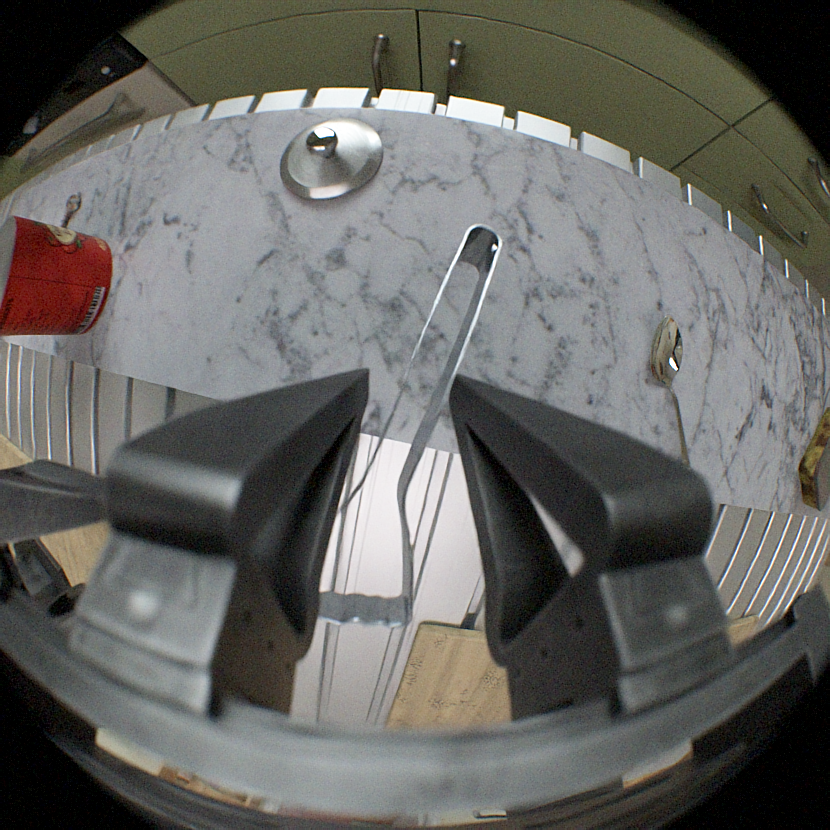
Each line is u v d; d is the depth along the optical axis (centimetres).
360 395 9.5
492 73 29.6
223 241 19.7
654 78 19.3
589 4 12.4
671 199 17.6
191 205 19.4
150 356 21.1
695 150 27.8
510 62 26.5
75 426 22.5
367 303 20.0
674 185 17.4
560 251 18.9
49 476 6.6
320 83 35.4
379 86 31.9
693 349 19.1
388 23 22.2
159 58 20.7
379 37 24.7
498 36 22.1
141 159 18.7
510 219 18.8
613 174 17.7
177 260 20.0
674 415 19.9
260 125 18.3
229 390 21.1
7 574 5.4
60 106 18.0
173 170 18.9
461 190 18.7
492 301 19.6
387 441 21.1
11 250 9.7
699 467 20.3
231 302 20.3
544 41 20.9
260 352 20.7
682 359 19.3
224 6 14.8
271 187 19.1
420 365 20.3
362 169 18.1
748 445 19.7
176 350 20.9
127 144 18.4
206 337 20.7
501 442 6.7
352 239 19.4
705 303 18.6
